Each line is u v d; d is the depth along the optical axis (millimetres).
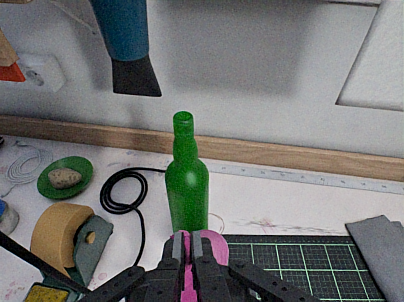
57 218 398
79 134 678
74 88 605
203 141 623
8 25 509
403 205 571
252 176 627
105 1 250
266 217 551
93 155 678
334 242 508
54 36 511
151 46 496
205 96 564
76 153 683
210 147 635
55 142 713
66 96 627
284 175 630
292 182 617
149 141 654
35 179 621
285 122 581
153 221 544
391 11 140
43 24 496
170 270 131
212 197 587
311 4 400
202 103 579
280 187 606
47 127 677
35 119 676
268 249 499
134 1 259
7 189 592
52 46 529
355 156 584
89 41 508
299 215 554
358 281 457
